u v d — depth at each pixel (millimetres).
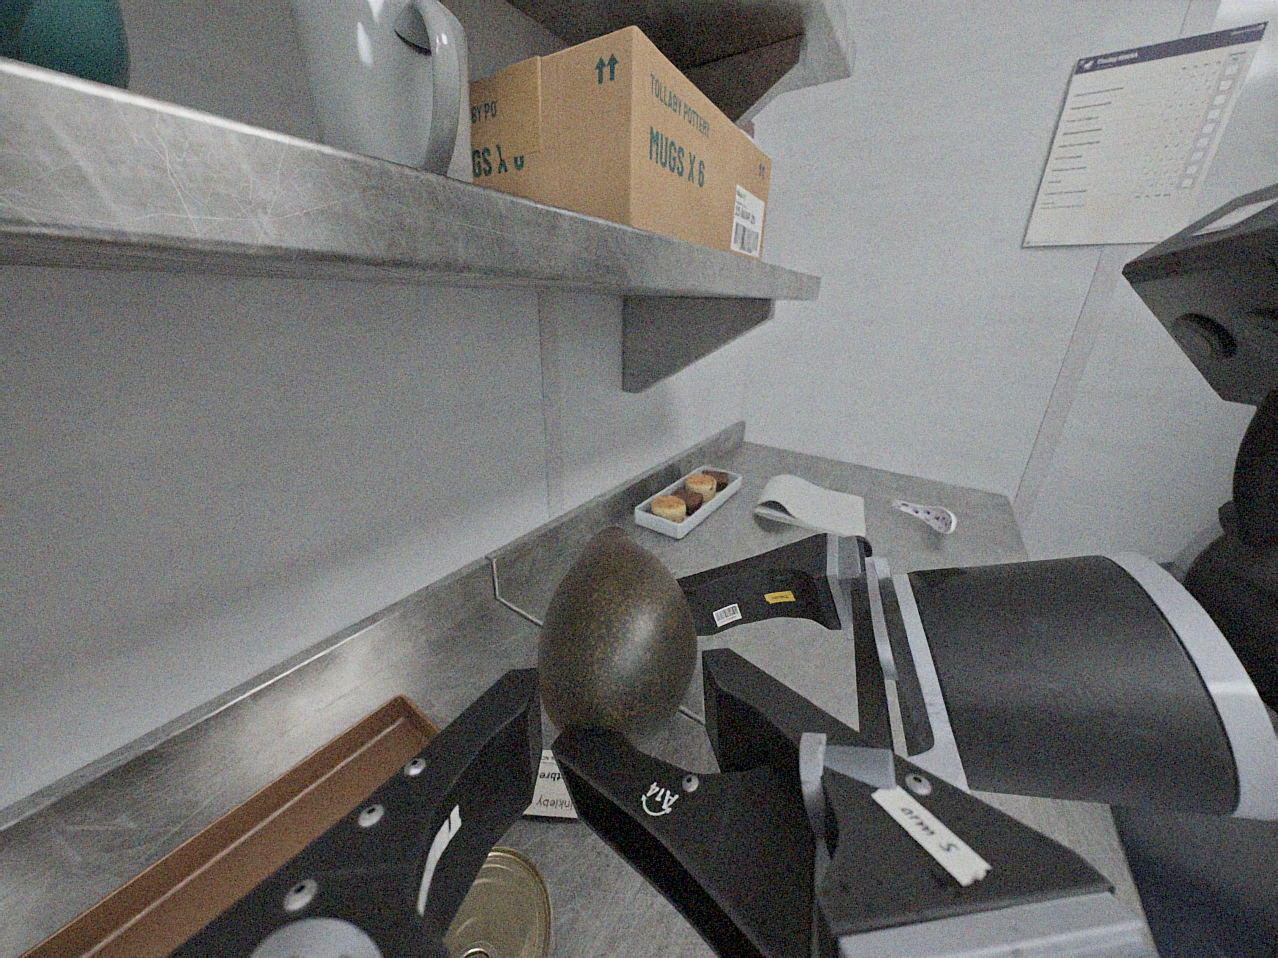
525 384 570
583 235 226
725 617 202
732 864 82
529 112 318
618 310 698
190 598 336
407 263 157
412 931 59
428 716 412
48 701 287
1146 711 86
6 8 114
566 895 291
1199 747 83
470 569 537
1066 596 101
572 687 136
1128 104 721
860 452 1109
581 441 690
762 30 472
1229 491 774
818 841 82
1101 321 806
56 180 94
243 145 116
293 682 390
